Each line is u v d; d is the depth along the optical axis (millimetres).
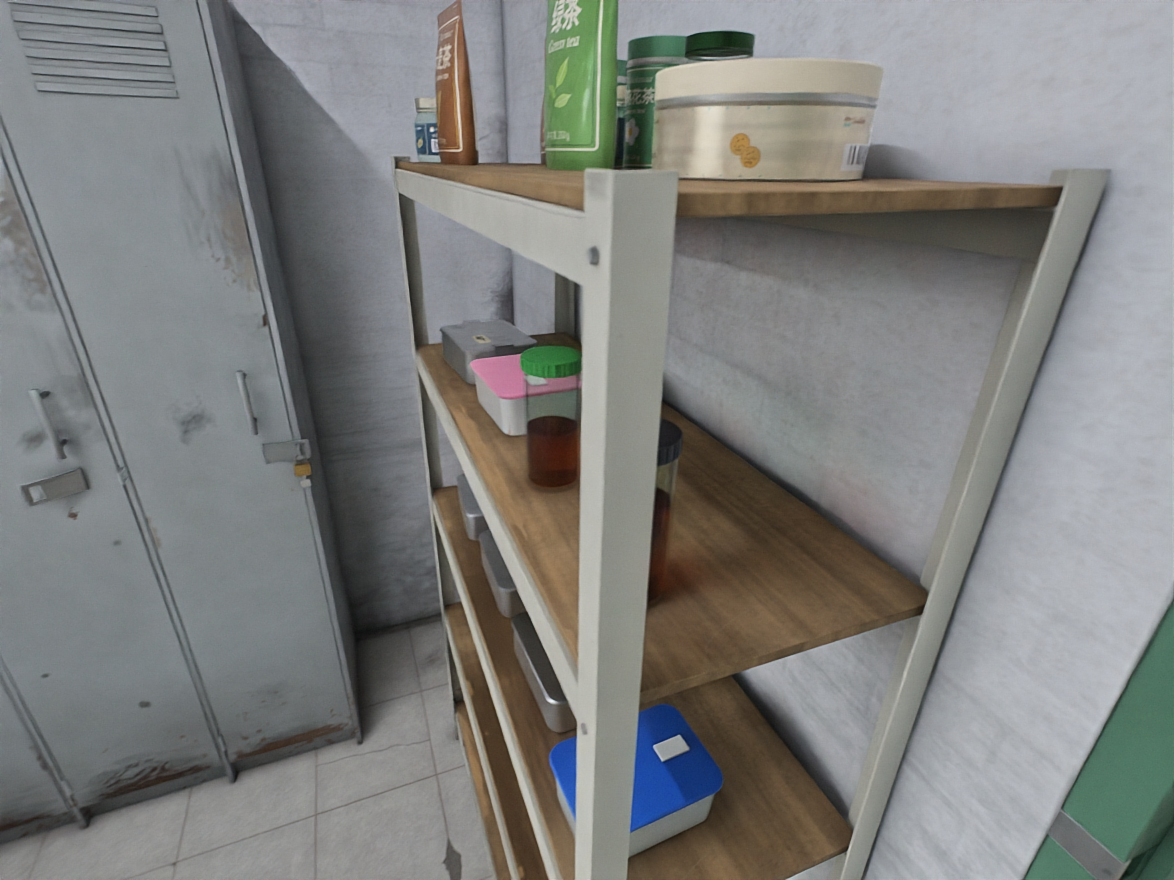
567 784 683
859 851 691
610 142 667
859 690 692
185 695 1463
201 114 1036
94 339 1109
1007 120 458
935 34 500
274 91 1425
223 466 1280
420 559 2084
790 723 826
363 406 1798
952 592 538
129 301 1105
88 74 966
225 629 1431
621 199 285
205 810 1552
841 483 670
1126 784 454
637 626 408
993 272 483
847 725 720
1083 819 487
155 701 1441
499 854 1344
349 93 1479
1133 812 453
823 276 650
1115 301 411
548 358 662
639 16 922
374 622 2119
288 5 1374
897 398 584
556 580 570
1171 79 371
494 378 880
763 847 691
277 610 1460
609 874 520
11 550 1201
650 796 672
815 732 778
